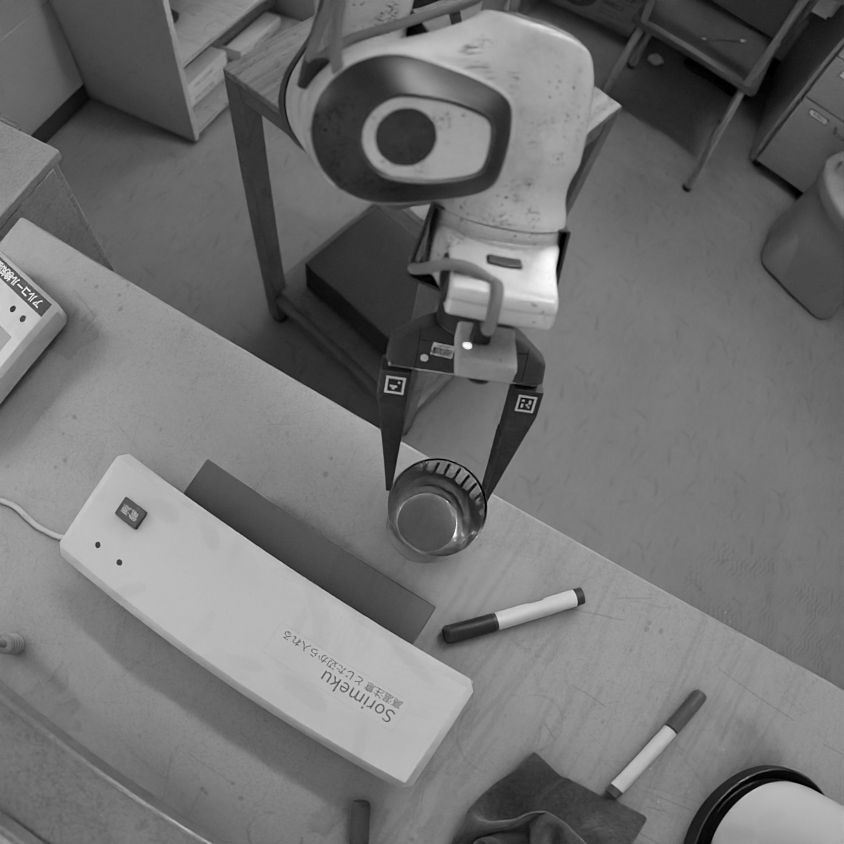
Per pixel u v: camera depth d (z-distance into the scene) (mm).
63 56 1595
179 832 374
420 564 618
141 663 561
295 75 402
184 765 535
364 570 572
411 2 402
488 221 393
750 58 1541
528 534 637
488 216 392
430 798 550
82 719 535
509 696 587
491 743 571
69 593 571
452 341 468
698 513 1587
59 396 629
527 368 480
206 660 499
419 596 609
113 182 1717
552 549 634
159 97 1626
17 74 1483
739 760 581
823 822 445
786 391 1726
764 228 1905
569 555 634
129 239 1664
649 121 1989
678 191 1902
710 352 1733
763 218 1919
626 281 1771
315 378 1595
